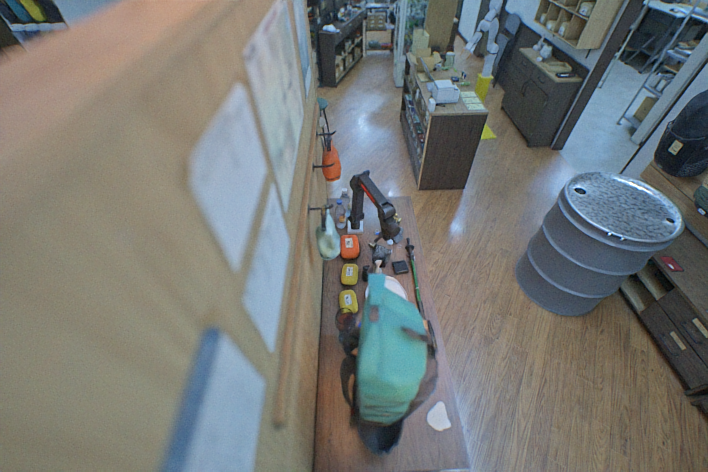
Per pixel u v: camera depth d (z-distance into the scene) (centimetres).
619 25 281.0
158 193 28.2
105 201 22.1
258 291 55.7
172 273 29.9
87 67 23.4
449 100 275.5
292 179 91.6
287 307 79.6
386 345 83.3
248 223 51.5
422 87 300.3
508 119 429.4
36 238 17.2
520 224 294.0
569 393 194.9
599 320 227.8
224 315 41.4
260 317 56.4
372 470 111.1
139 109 26.0
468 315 231.4
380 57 595.8
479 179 340.6
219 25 42.7
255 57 58.2
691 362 187.5
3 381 15.4
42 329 17.4
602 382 199.1
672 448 175.3
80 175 20.1
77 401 19.4
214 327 38.0
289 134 88.2
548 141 378.0
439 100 275.2
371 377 73.5
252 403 50.7
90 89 20.8
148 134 27.0
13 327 15.9
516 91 400.9
